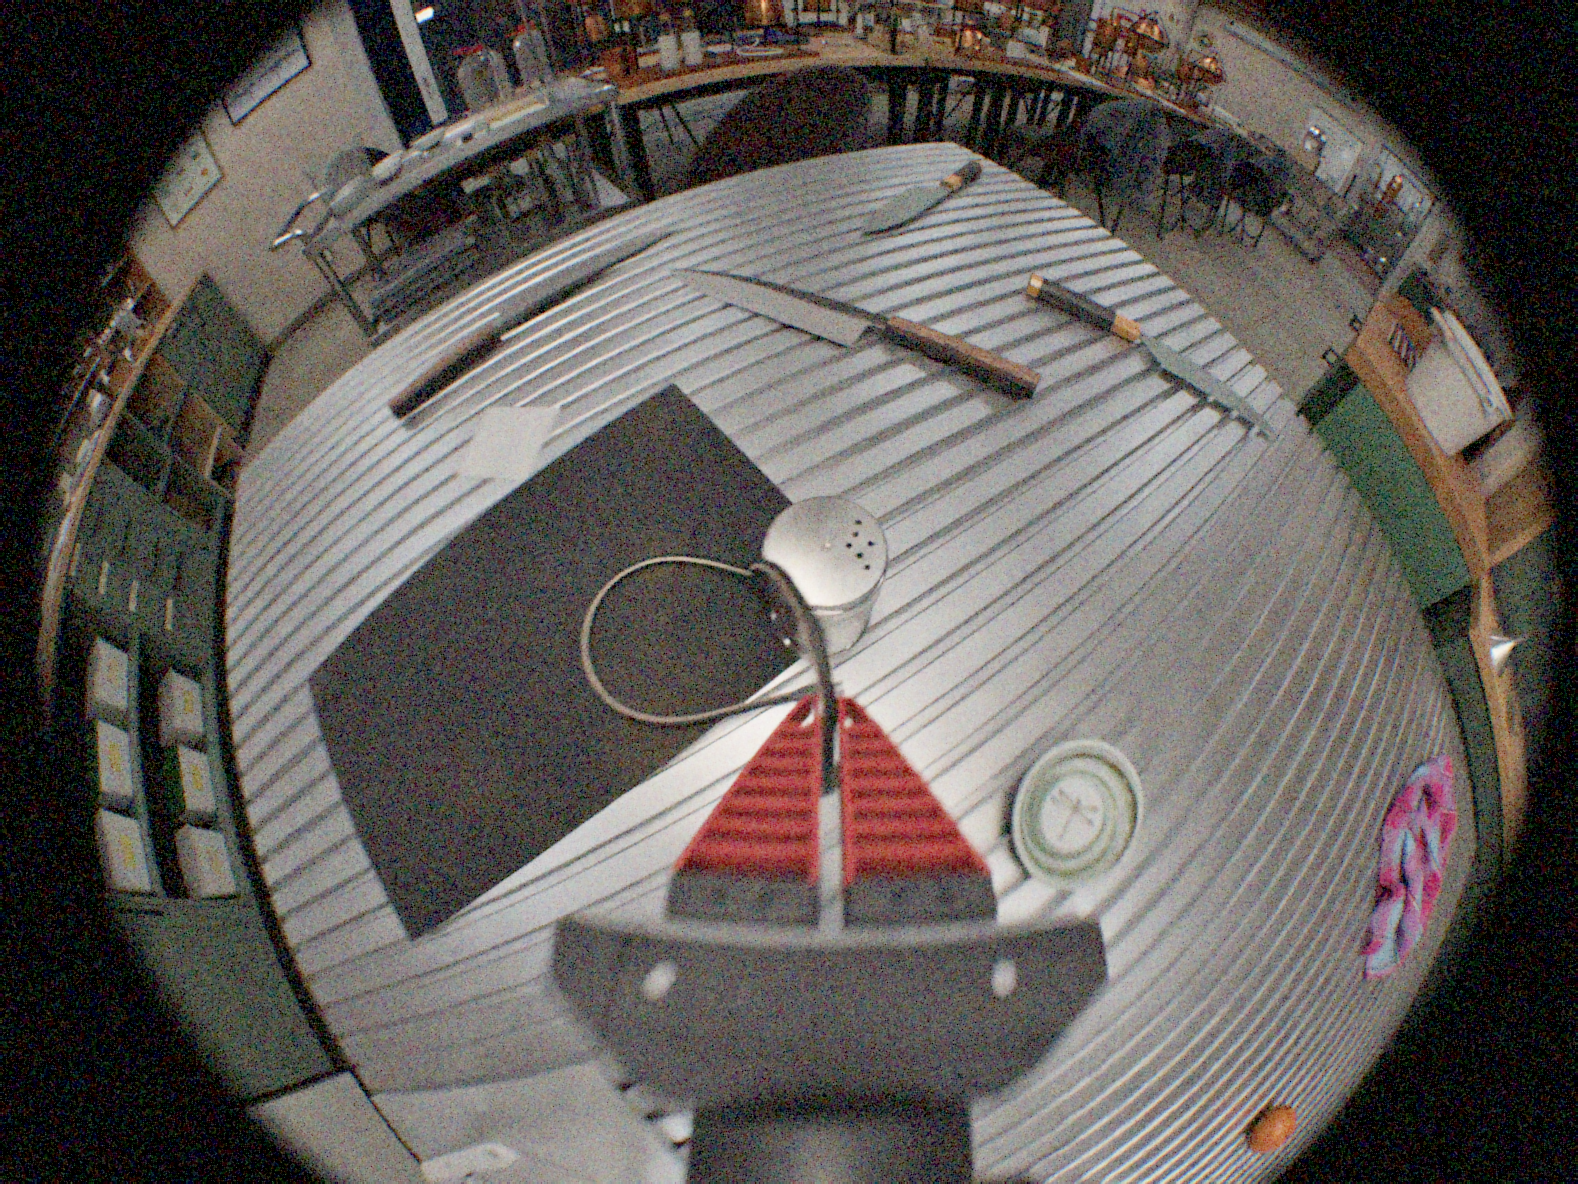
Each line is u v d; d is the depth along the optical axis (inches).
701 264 18.89
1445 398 8.80
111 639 18.72
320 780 11.26
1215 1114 5.88
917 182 22.23
